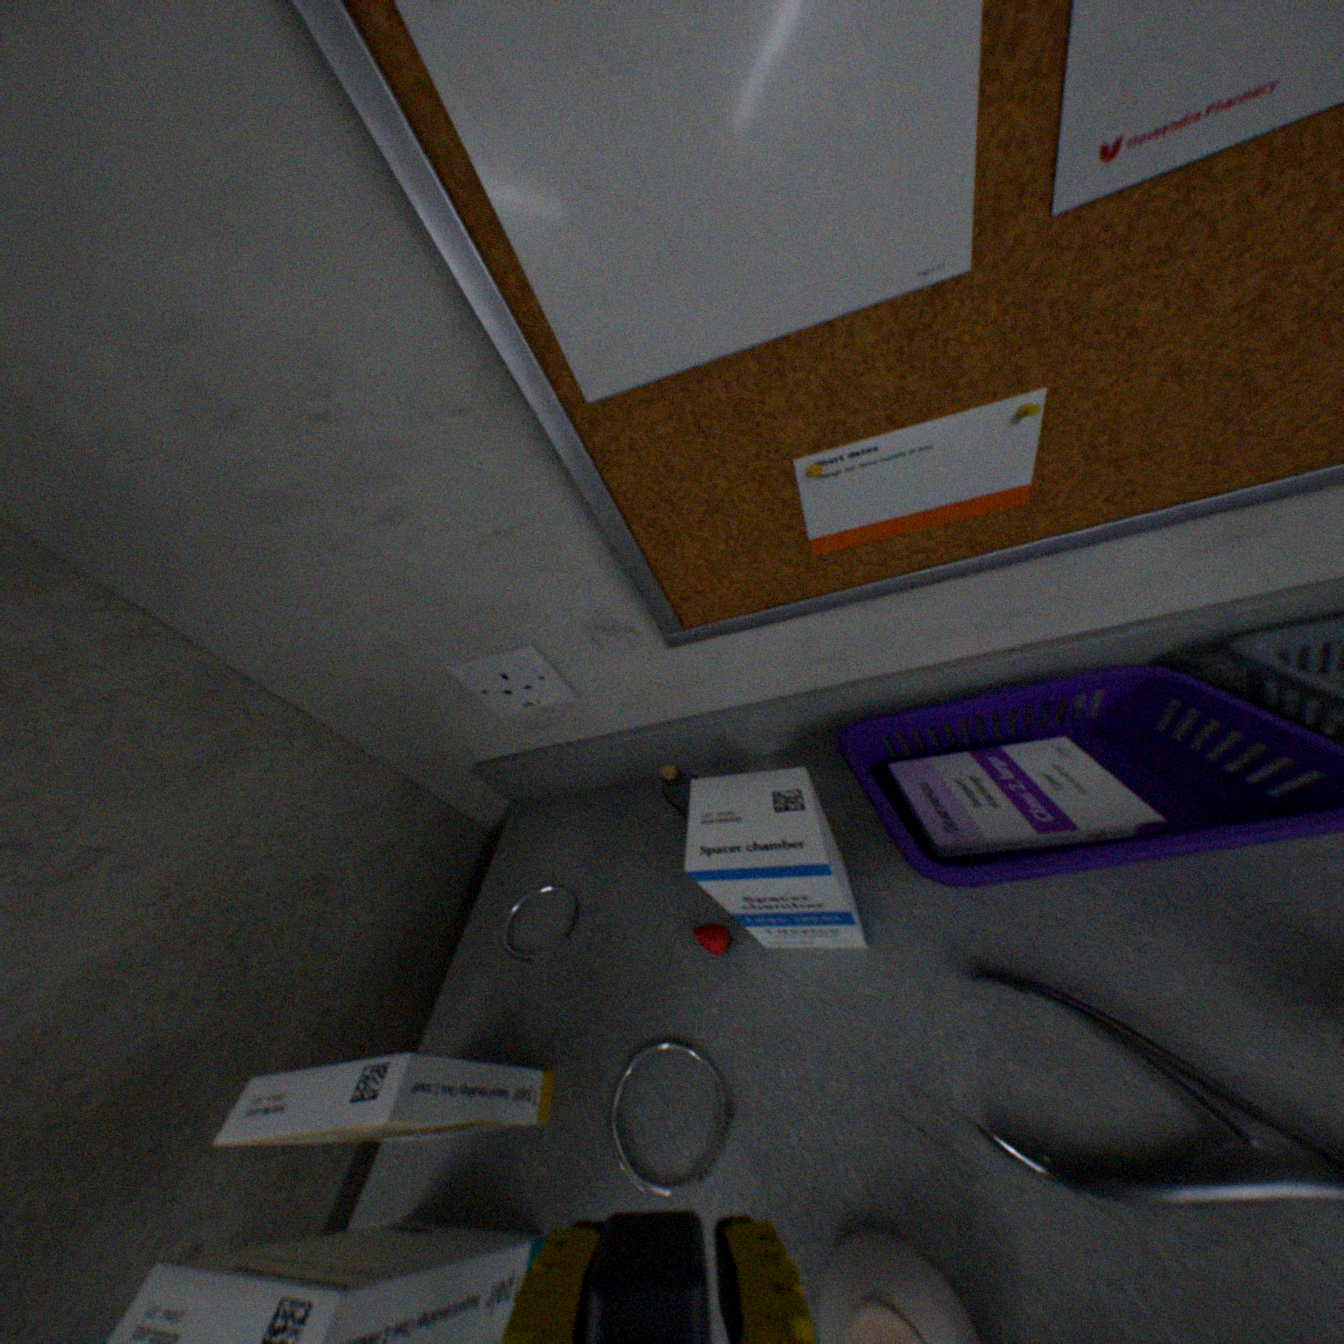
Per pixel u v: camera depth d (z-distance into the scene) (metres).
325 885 0.416
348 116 0.193
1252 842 0.245
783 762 0.482
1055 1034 0.245
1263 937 0.254
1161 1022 0.238
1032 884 0.311
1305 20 0.174
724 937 0.327
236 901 0.352
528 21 0.171
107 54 0.181
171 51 0.181
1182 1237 0.184
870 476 0.293
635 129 0.190
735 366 0.250
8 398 0.263
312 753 0.451
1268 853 0.286
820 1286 0.191
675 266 0.220
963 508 0.310
